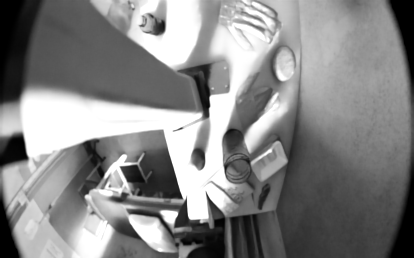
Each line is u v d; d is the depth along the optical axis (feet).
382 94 0.193
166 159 5.099
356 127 0.398
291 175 1.270
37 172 2.022
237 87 1.073
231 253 1.437
